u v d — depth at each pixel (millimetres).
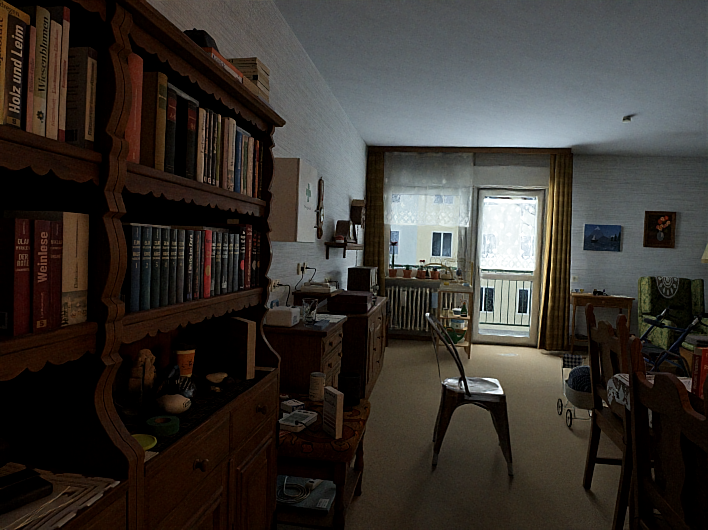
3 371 690
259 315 1768
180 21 1686
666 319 5673
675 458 1199
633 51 3015
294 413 2075
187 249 1235
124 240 926
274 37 2648
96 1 843
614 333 2242
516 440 3165
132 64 977
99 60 875
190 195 1216
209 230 1344
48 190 899
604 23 2671
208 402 1336
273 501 1768
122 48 896
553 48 3044
